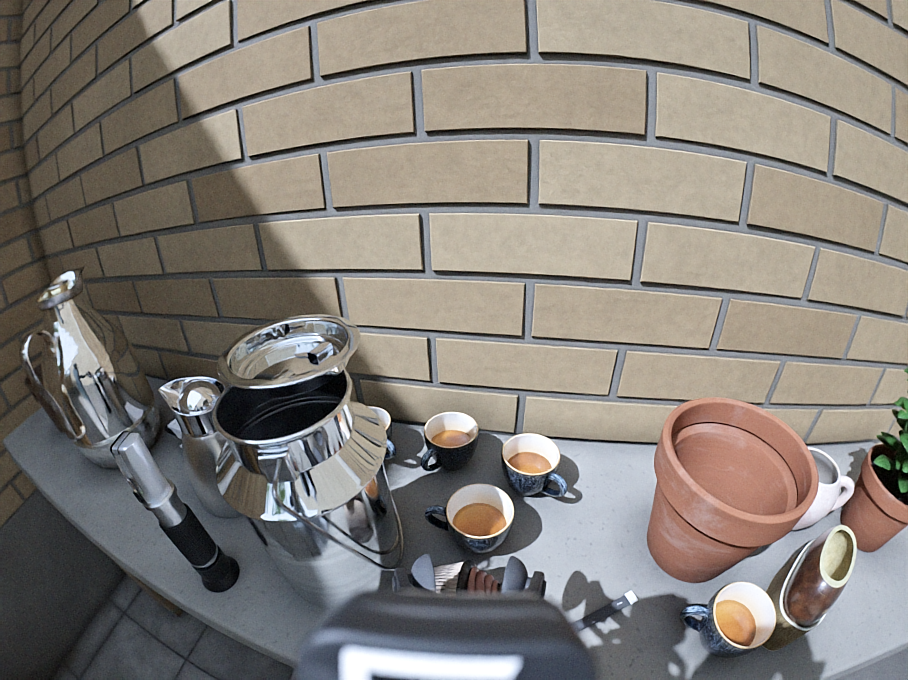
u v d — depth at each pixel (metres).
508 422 0.486
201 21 0.311
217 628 0.274
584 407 0.448
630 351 0.401
